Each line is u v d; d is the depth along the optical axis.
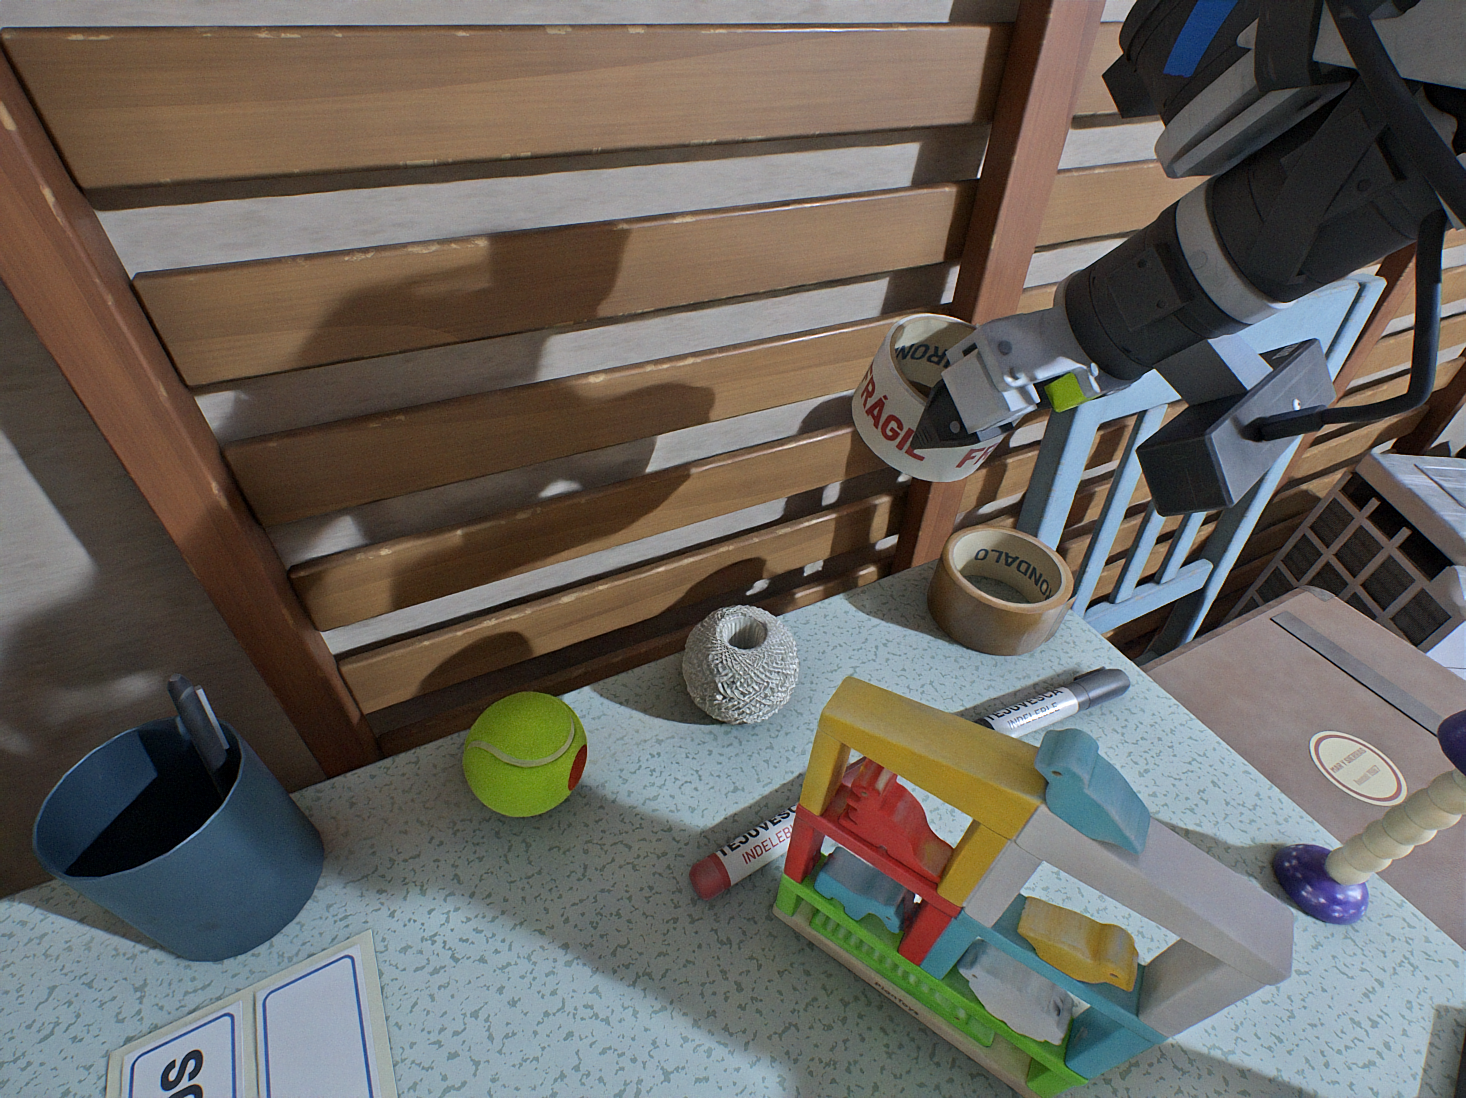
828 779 0.255
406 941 0.340
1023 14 0.448
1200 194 0.247
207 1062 0.300
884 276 0.574
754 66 0.400
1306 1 0.190
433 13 0.340
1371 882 0.380
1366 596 0.991
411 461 0.444
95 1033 0.308
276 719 0.576
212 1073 0.297
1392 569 0.959
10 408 0.363
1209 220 0.241
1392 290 0.873
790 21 0.417
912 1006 0.320
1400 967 0.349
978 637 0.484
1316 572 1.079
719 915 0.355
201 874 0.287
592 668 0.644
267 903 0.324
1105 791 0.186
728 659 0.401
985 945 0.279
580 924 0.349
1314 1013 0.332
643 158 0.428
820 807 0.269
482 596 0.594
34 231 0.282
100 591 0.444
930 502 0.681
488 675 0.660
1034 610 0.459
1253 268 0.233
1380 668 0.664
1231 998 0.196
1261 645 0.680
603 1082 0.302
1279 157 0.224
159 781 0.332
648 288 0.449
